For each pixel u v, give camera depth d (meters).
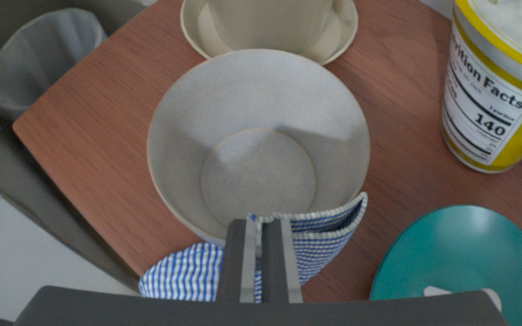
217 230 0.192
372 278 0.198
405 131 0.237
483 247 0.190
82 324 0.062
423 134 0.237
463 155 0.218
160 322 0.065
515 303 0.176
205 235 0.159
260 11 0.209
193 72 0.196
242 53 0.201
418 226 0.185
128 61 0.262
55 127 0.239
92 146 0.232
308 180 0.219
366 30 0.275
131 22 0.280
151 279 0.193
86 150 0.231
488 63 0.148
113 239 0.207
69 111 0.244
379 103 0.246
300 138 0.226
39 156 0.230
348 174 0.193
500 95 0.155
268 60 0.205
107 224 0.211
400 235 0.182
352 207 0.157
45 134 0.237
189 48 0.266
